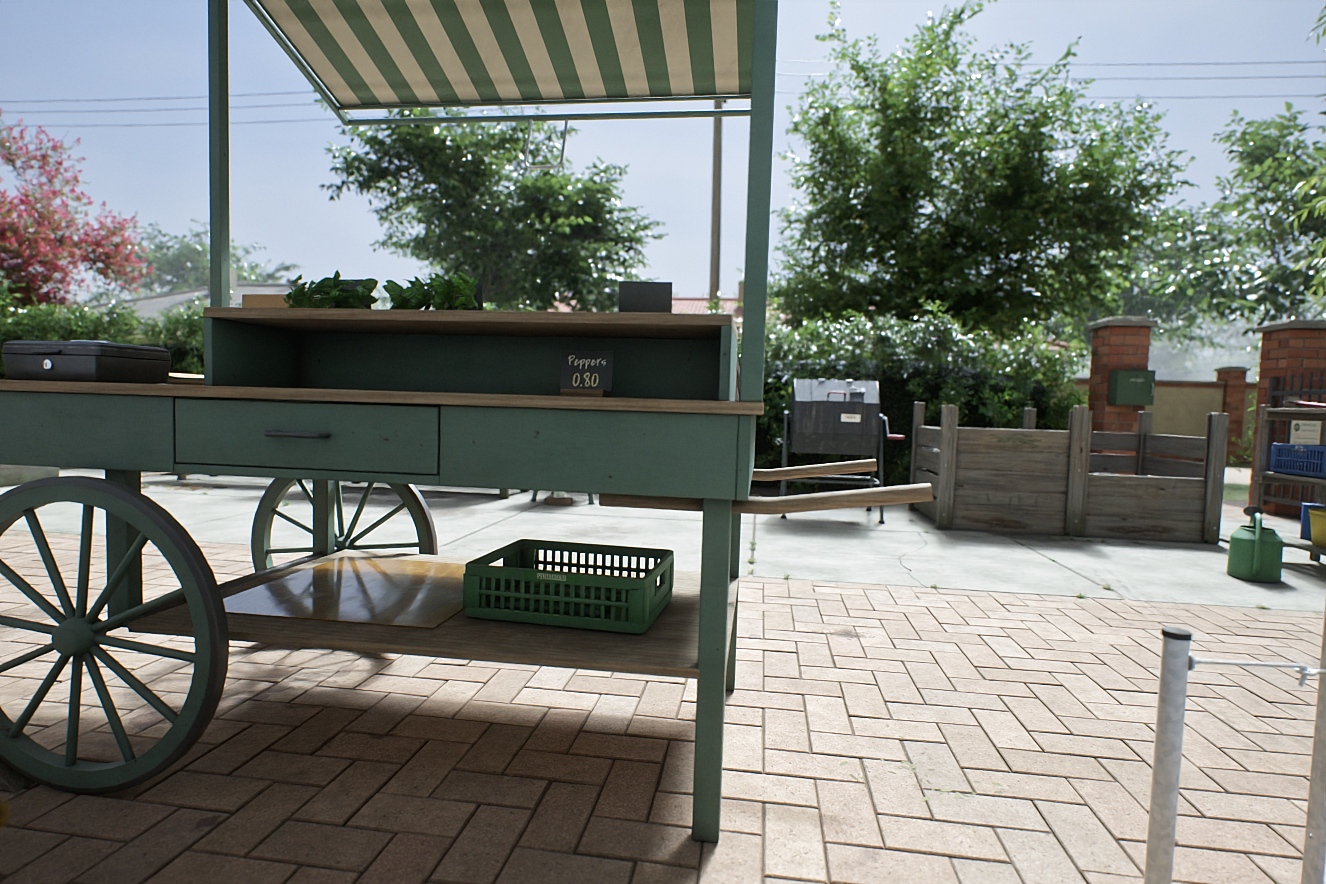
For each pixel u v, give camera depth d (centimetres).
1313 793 104.7
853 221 1114.6
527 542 174.1
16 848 117.7
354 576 177.8
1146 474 526.8
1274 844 129.7
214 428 130.7
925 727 173.5
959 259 1191.4
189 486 569.6
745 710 180.4
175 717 130.8
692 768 150.5
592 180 1574.8
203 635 127.8
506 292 1749.2
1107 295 1245.6
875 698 190.3
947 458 466.7
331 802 133.8
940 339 671.2
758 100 113.2
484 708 176.6
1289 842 130.7
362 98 260.7
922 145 1132.8
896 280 1178.3
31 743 136.9
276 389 127.5
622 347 146.7
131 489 130.7
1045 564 370.0
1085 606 289.9
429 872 115.1
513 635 137.7
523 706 178.3
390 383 154.2
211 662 127.8
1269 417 398.5
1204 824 135.5
